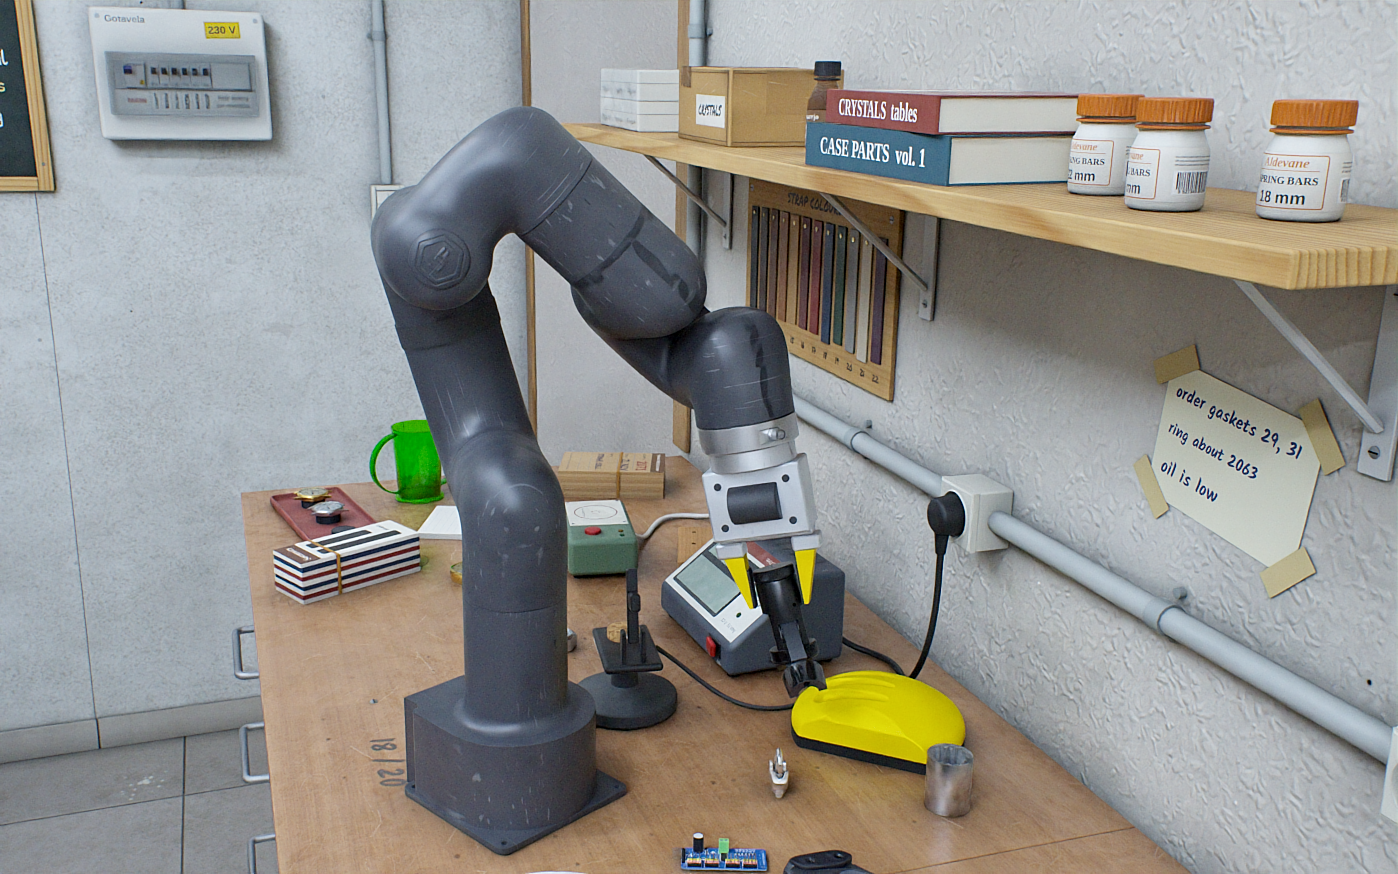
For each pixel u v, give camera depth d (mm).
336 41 2698
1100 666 1094
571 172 926
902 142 962
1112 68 1024
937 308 1294
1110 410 1055
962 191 881
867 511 1468
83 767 2830
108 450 2758
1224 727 963
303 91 2702
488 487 980
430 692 1086
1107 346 1053
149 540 2831
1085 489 1093
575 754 1030
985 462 1233
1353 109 701
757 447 1005
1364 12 806
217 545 2880
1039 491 1155
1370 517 827
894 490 1405
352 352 2866
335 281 2817
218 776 2797
